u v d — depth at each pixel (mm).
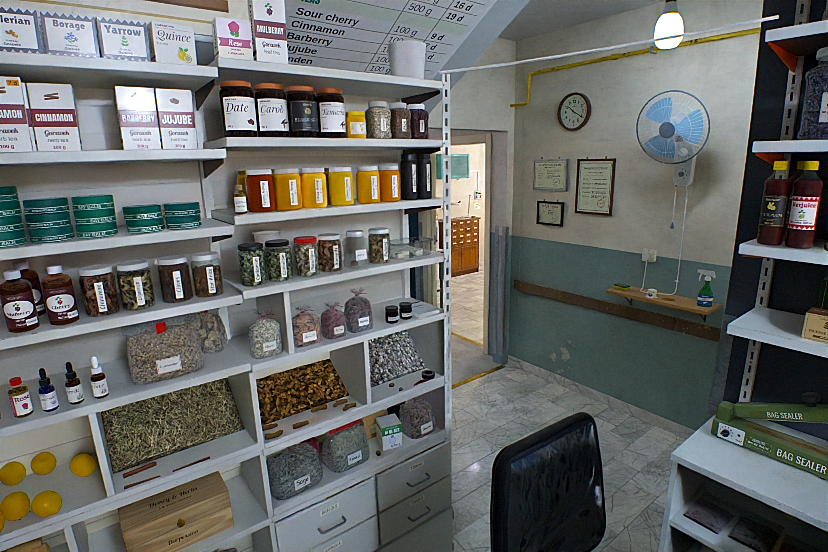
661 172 2875
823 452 1241
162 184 1366
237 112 1216
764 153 1243
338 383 1758
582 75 3196
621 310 3237
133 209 1109
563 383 3776
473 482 2667
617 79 3000
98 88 1220
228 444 1422
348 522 1654
